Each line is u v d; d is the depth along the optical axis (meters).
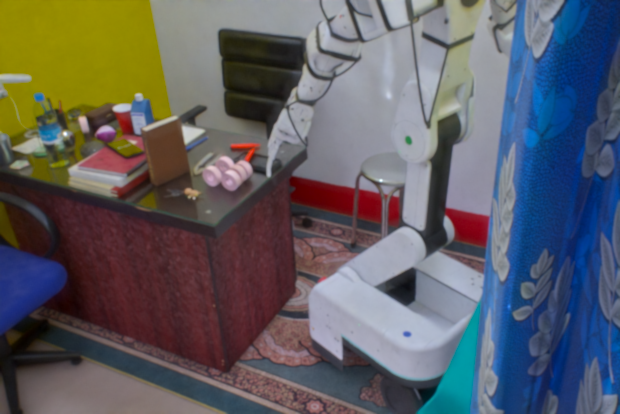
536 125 0.598
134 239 2.422
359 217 3.518
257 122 3.532
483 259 3.135
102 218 2.451
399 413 2.315
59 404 2.493
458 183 3.124
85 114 2.827
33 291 2.343
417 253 2.128
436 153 1.975
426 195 2.049
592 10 0.566
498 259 0.756
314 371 2.552
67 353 2.639
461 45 1.796
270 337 2.731
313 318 2.495
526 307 0.719
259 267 2.620
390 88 3.048
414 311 2.501
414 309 2.511
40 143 2.706
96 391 2.536
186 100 3.702
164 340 2.662
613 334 0.682
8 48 2.805
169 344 2.659
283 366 2.584
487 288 0.834
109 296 2.694
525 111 0.623
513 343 0.739
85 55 3.168
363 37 1.690
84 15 3.118
